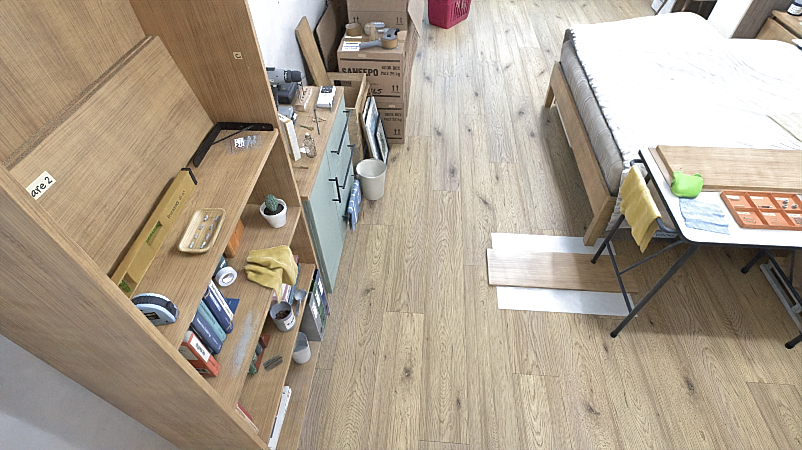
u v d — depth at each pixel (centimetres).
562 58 280.8
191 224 92.1
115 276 78.3
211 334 102.6
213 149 112.7
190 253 87.5
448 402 172.0
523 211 246.0
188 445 122.5
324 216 169.7
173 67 105.4
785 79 234.0
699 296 205.2
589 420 166.7
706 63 232.2
